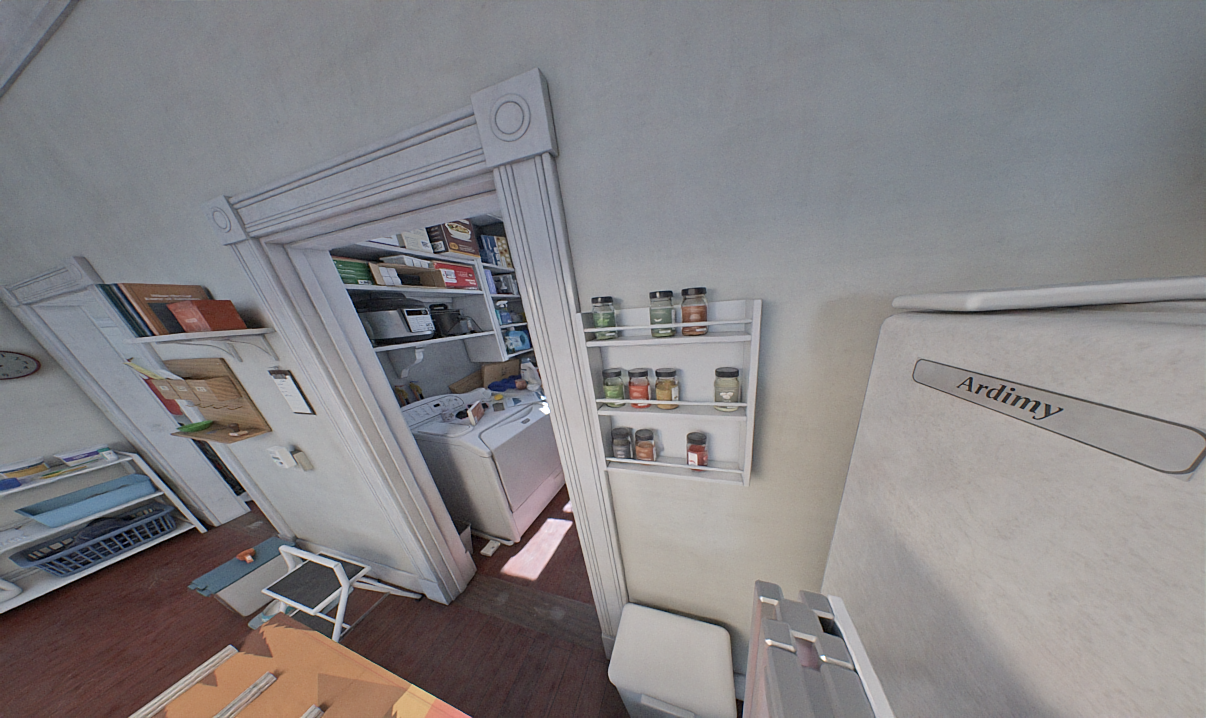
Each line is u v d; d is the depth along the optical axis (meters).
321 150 0.607
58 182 0.949
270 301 0.840
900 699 0.208
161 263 0.957
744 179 0.418
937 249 0.387
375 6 0.471
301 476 1.304
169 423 1.839
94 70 0.708
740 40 0.365
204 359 1.107
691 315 0.459
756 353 0.436
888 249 0.402
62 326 1.533
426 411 1.735
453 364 2.183
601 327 0.513
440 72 0.481
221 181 0.729
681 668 0.693
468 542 1.556
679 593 0.835
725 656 0.710
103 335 1.646
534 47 0.430
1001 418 0.136
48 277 1.233
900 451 0.205
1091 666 0.106
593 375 0.552
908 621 0.199
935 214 0.374
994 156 0.341
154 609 1.425
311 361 0.894
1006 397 0.133
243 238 0.751
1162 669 0.089
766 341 0.496
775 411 0.539
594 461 0.703
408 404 1.699
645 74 0.405
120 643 1.274
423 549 1.215
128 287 0.803
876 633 0.236
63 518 1.550
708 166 0.425
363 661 0.541
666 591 0.849
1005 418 0.134
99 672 1.166
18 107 0.855
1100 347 0.103
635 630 0.782
